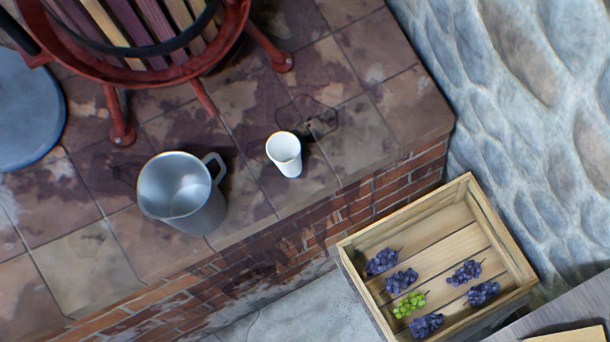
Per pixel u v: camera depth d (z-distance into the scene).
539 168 1.118
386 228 1.388
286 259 1.561
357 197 1.433
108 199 1.245
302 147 1.278
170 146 1.271
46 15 1.122
